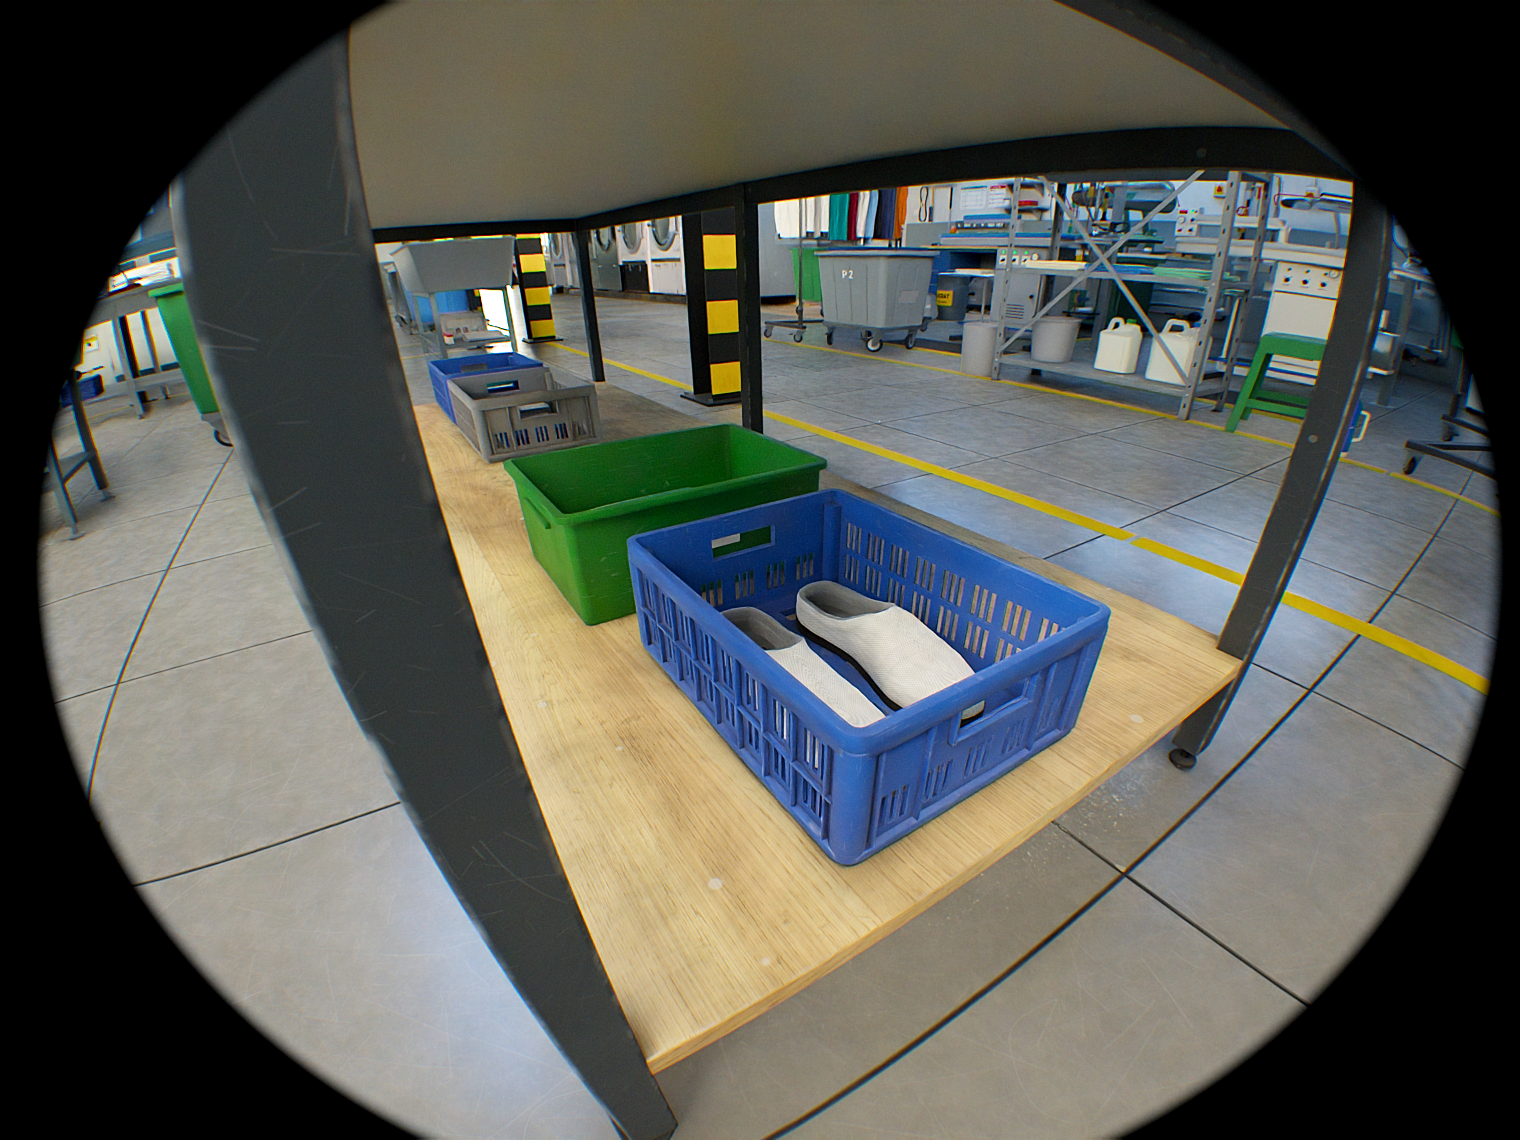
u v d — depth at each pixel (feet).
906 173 3.038
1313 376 9.865
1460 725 2.771
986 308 26.312
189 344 7.393
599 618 2.696
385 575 0.503
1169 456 7.098
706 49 1.381
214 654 3.654
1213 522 5.326
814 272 22.038
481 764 0.635
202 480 7.019
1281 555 2.142
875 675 2.176
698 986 1.322
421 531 0.505
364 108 1.580
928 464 6.838
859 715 1.876
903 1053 1.724
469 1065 1.656
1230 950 1.924
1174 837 2.398
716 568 2.539
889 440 7.733
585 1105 1.573
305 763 2.830
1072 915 2.120
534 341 17.661
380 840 2.442
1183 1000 1.778
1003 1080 1.618
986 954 2.007
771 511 2.565
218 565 4.833
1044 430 8.109
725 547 2.897
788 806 1.723
